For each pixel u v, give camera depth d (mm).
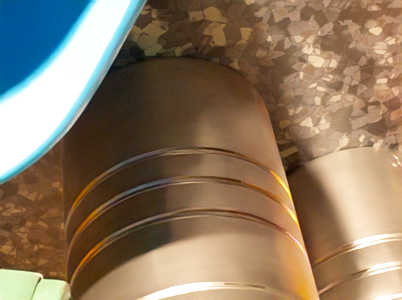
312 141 185
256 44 167
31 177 182
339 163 185
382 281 164
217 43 166
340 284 167
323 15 165
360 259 168
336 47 170
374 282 164
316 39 168
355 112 181
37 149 116
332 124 183
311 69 173
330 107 180
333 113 181
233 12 162
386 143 188
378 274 165
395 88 179
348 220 175
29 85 122
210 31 164
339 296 166
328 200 180
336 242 173
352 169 183
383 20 167
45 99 117
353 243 171
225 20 163
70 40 116
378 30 169
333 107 180
